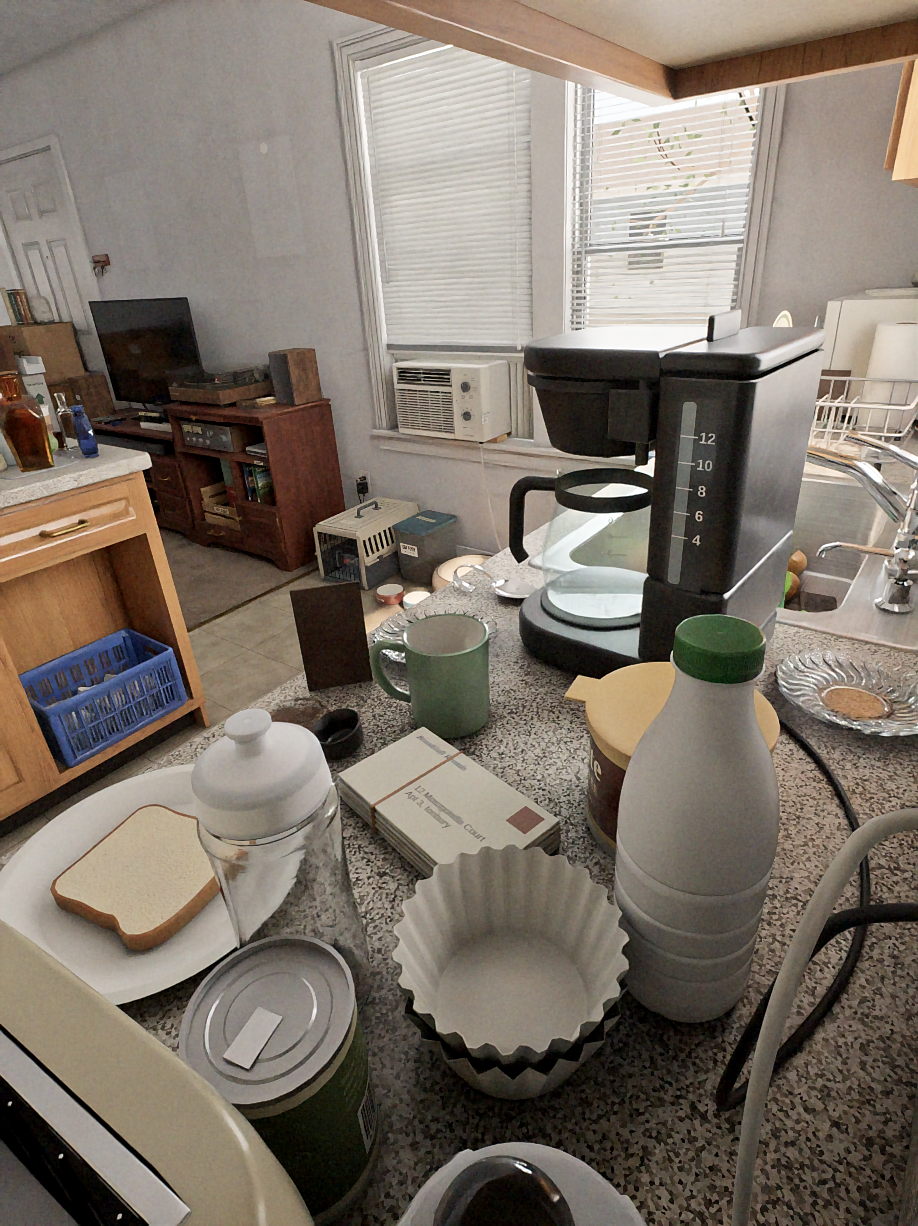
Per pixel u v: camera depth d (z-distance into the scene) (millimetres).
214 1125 193
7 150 4213
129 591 2168
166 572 1975
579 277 2515
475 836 499
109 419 3988
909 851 499
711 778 321
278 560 3386
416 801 536
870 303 1552
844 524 1269
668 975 375
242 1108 273
